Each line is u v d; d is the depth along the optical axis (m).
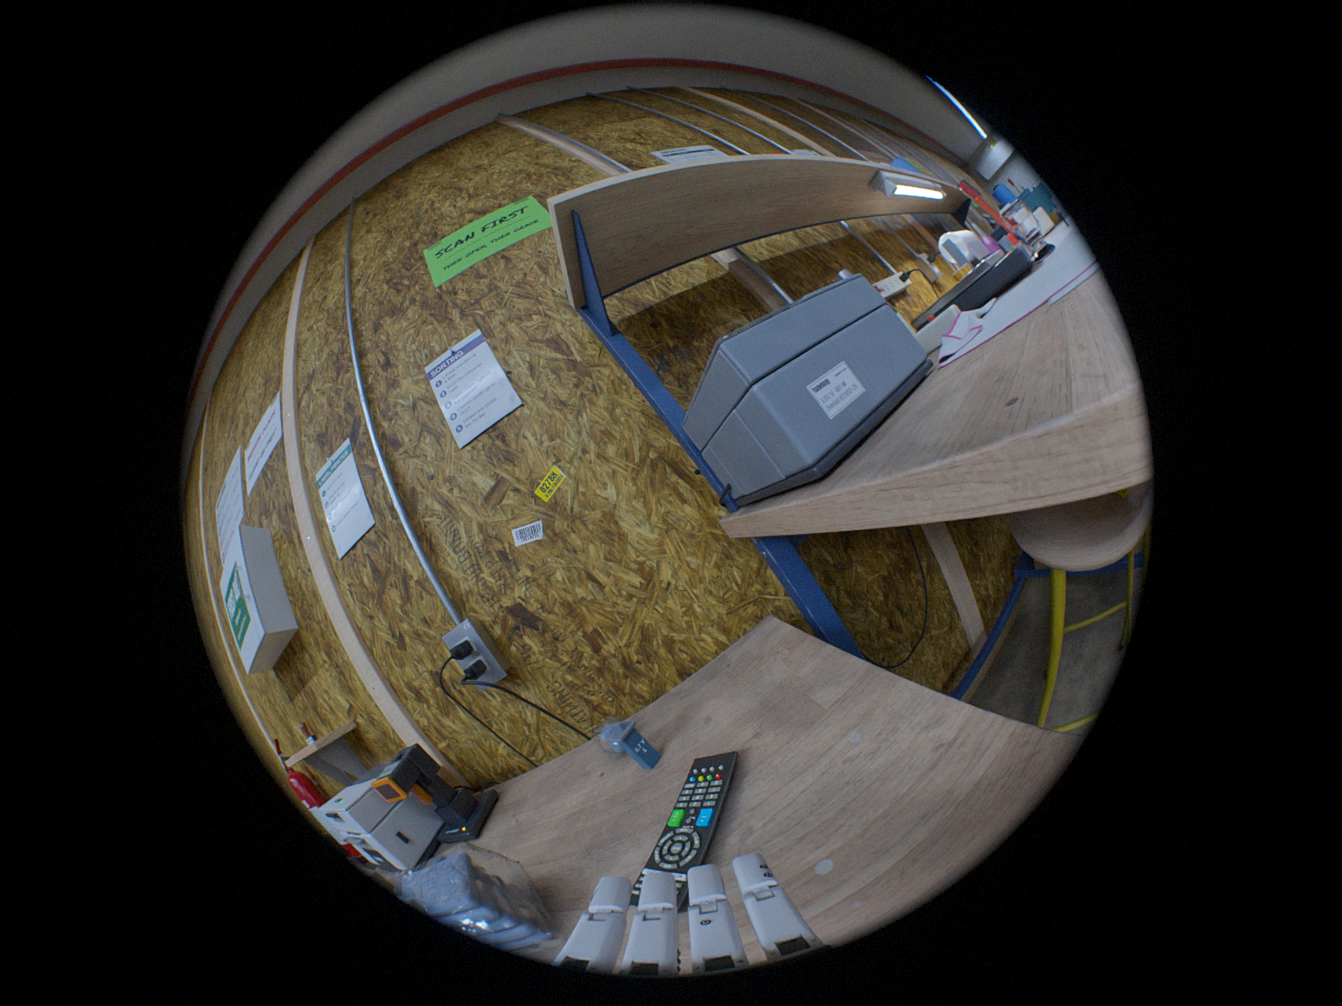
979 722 0.104
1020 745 0.060
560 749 0.457
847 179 0.464
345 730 0.341
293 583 0.421
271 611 0.329
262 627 0.274
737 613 0.532
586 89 0.839
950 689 0.545
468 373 0.549
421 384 0.538
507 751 0.442
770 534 0.349
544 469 0.539
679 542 0.542
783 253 0.690
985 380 0.132
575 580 0.514
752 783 0.198
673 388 0.587
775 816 0.151
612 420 0.565
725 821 0.170
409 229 0.608
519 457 0.537
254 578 0.307
